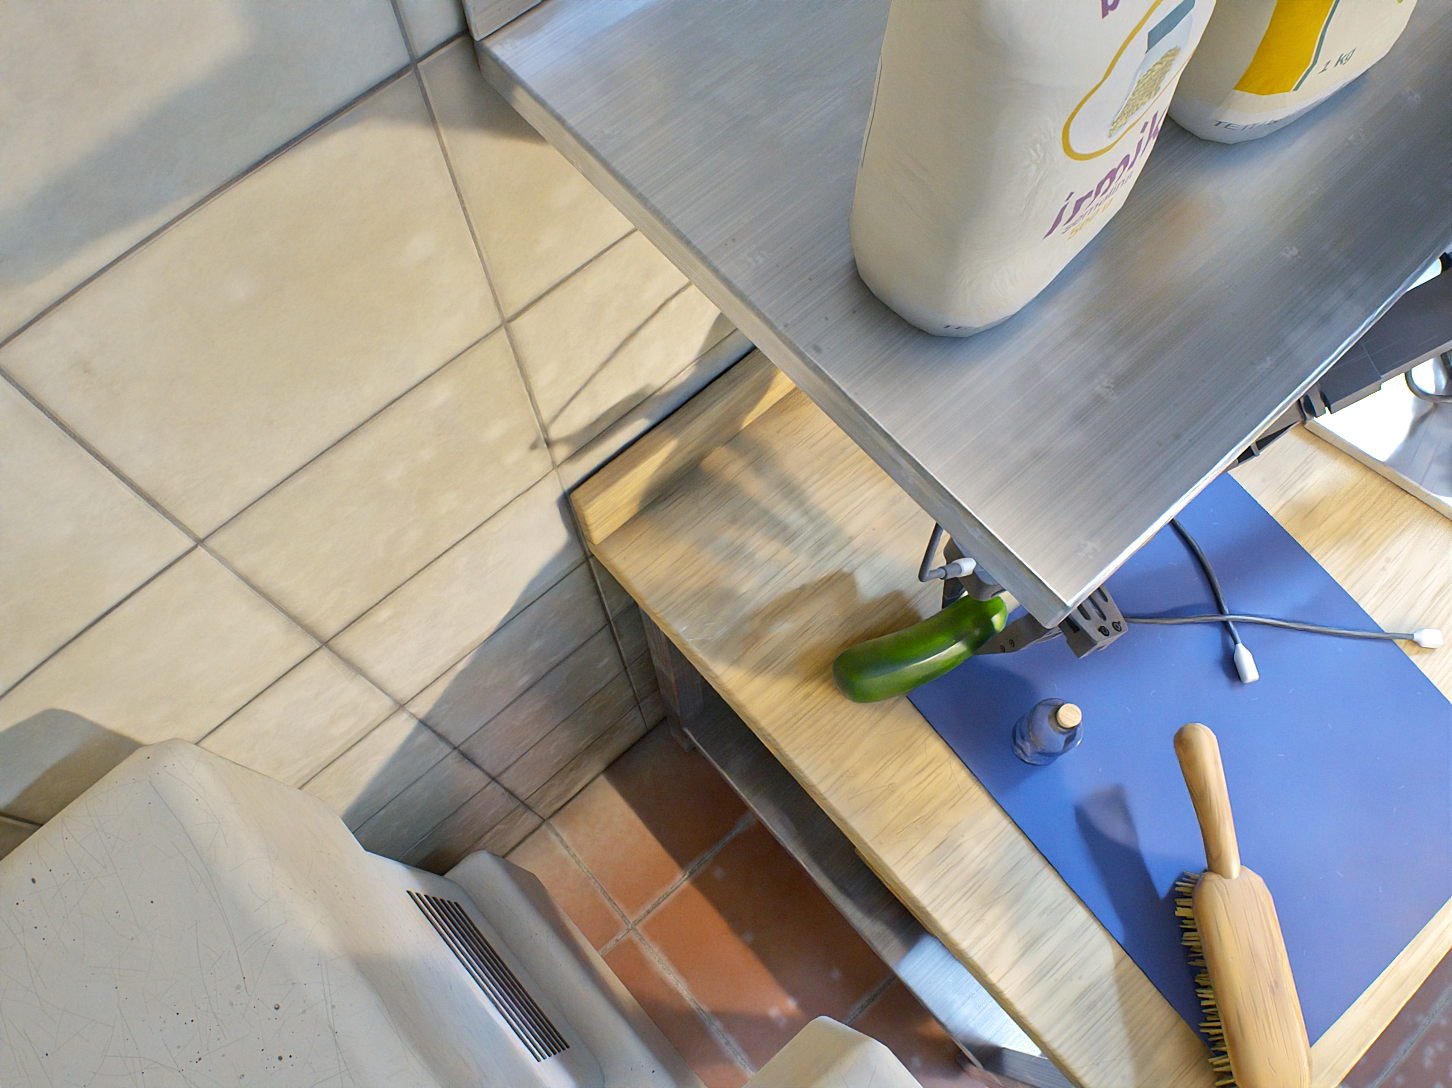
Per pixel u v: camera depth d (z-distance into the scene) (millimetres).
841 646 913
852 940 1666
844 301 424
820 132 451
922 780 876
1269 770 877
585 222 631
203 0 371
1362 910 839
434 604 865
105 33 353
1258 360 416
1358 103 460
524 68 461
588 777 1712
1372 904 841
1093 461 401
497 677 1089
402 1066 537
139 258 435
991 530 392
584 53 464
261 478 597
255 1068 529
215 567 628
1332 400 694
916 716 894
